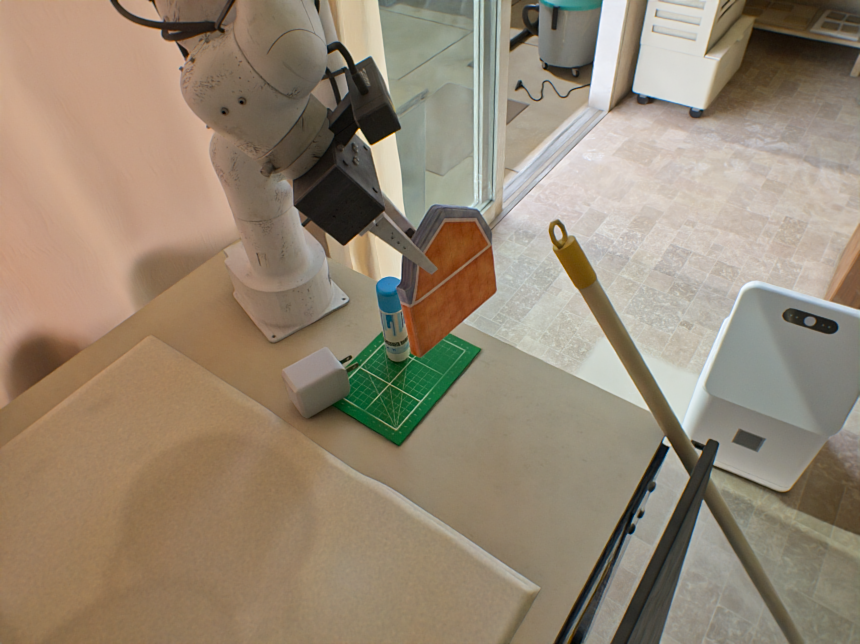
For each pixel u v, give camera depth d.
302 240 0.824
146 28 0.884
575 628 0.693
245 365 0.829
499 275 2.241
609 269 2.237
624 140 2.823
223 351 0.848
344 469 0.712
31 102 0.861
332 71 0.698
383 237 0.597
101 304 0.975
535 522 0.661
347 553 0.643
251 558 0.646
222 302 0.914
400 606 0.606
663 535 0.579
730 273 2.195
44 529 0.678
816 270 2.187
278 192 0.753
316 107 0.526
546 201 2.533
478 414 0.759
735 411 1.507
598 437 0.729
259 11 0.456
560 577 0.620
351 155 0.560
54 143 0.906
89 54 0.882
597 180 2.618
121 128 0.967
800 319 1.343
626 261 2.262
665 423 0.701
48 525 0.681
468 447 0.728
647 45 2.807
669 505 1.611
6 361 0.971
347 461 0.722
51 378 0.828
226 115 0.494
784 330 1.366
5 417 0.787
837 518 1.568
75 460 0.737
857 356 1.315
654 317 2.067
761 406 1.446
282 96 0.487
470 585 0.617
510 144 2.843
